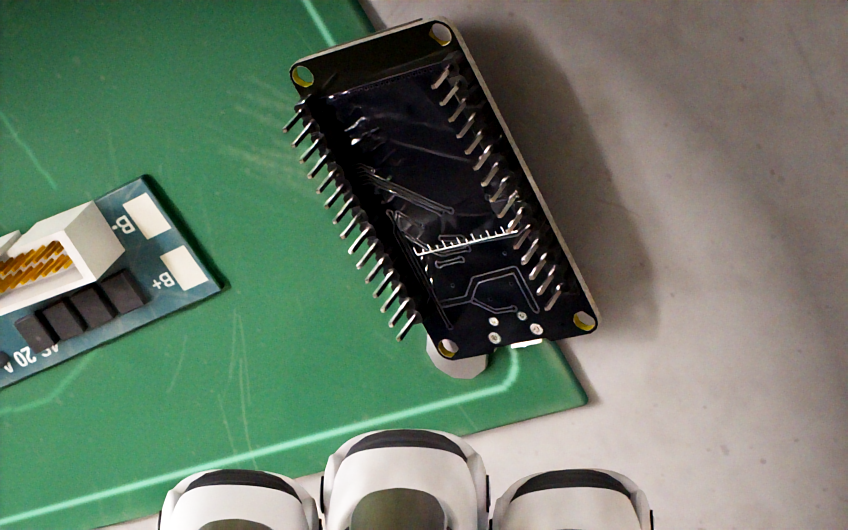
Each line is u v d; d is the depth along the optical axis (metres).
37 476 0.401
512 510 0.210
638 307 0.319
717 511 0.335
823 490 0.323
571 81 0.300
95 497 0.397
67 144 0.348
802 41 0.280
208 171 0.338
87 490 0.396
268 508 0.213
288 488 0.221
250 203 0.338
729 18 0.283
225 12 0.318
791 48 0.282
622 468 0.339
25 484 0.403
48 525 0.408
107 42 0.331
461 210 0.314
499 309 0.322
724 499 0.333
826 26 0.277
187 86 0.329
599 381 0.330
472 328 0.327
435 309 0.328
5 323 0.377
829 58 0.280
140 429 0.380
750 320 0.311
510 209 0.310
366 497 0.205
